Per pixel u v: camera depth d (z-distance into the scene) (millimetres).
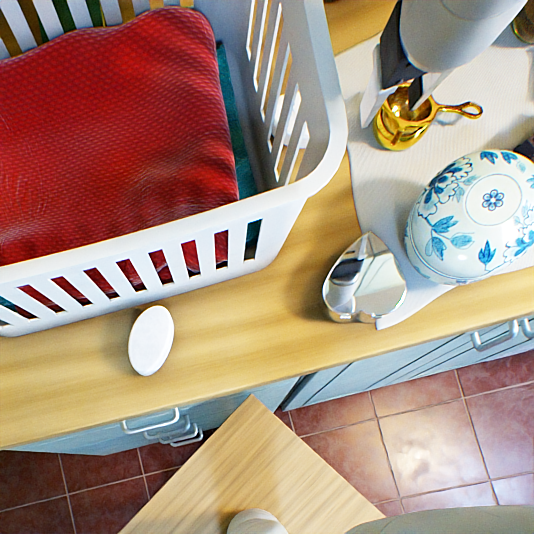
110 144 643
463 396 1520
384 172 662
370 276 615
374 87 461
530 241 563
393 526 285
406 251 616
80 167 648
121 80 634
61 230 646
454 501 1502
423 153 660
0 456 1596
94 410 668
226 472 788
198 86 610
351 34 675
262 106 618
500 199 551
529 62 657
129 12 695
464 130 658
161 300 671
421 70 404
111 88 637
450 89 663
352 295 617
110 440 1102
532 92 656
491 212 550
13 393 676
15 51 701
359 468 1524
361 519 771
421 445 1517
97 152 644
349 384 1158
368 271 616
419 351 896
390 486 1515
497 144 655
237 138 655
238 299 665
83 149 648
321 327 655
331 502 775
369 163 663
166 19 612
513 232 553
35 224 651
